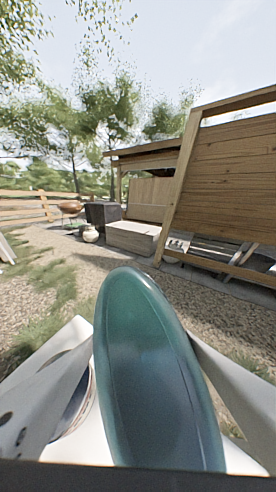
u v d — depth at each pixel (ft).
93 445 0.640
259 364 2.366
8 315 3.119
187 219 4.101
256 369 2.316
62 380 0.201
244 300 3.900
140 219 14.843
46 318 3.033
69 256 6.130
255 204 3.055
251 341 2.765
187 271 5.277
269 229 3.125
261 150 2.627
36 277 4.479
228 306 3.639
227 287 4.417
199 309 3.507
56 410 0.182
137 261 5.902
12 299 3.581
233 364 0.214
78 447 0.633
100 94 31.055
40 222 12.562
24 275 4.604
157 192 12.259
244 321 3.222
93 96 30.040
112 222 8.054
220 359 0.228
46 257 5.935
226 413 1.822
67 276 4.591
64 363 0.228
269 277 3.595
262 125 2.478
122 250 7.004
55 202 12.599
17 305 3.400
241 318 3.293
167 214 4.114
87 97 29.088
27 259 5.604
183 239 9.281
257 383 0.174
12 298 3.614
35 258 5.805
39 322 2.942
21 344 2.507
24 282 4.194
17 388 0.176
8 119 28.467
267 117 2.406
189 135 2.932
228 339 2.783
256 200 3.013
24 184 147.694
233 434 1.659
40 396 0.165
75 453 0.619
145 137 34.436
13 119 28.610
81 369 0.261
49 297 3.702
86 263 5.581
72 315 3.188
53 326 2.859
